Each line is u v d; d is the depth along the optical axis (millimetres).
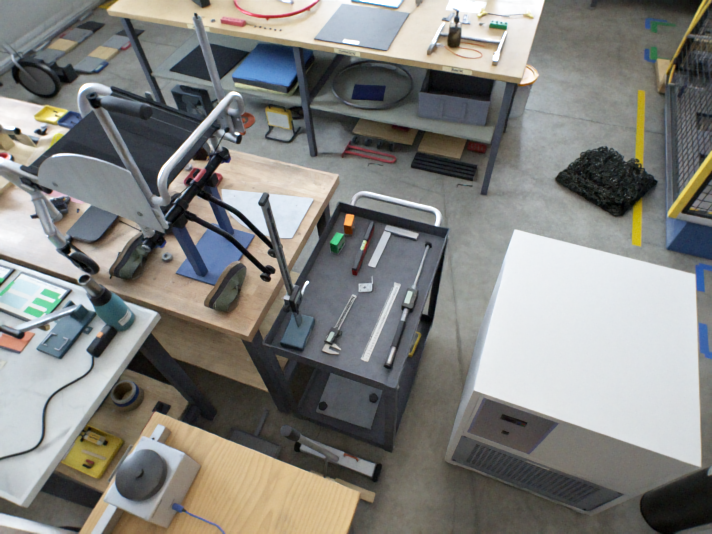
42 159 1263
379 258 1747
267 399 2260
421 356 2188
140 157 1308
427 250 1739
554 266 1611
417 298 1638
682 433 1271
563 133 3342
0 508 2015
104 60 4094
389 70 3145
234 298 1483
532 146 3271
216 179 1469
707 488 1503
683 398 1327
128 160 1034
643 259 2670
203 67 3233
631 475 1423
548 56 3932
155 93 3352
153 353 1619
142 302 1556
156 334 2233
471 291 2583
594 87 3652
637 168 3000
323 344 1546
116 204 1177
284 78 2974
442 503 1967
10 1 91
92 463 1881
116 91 1440
